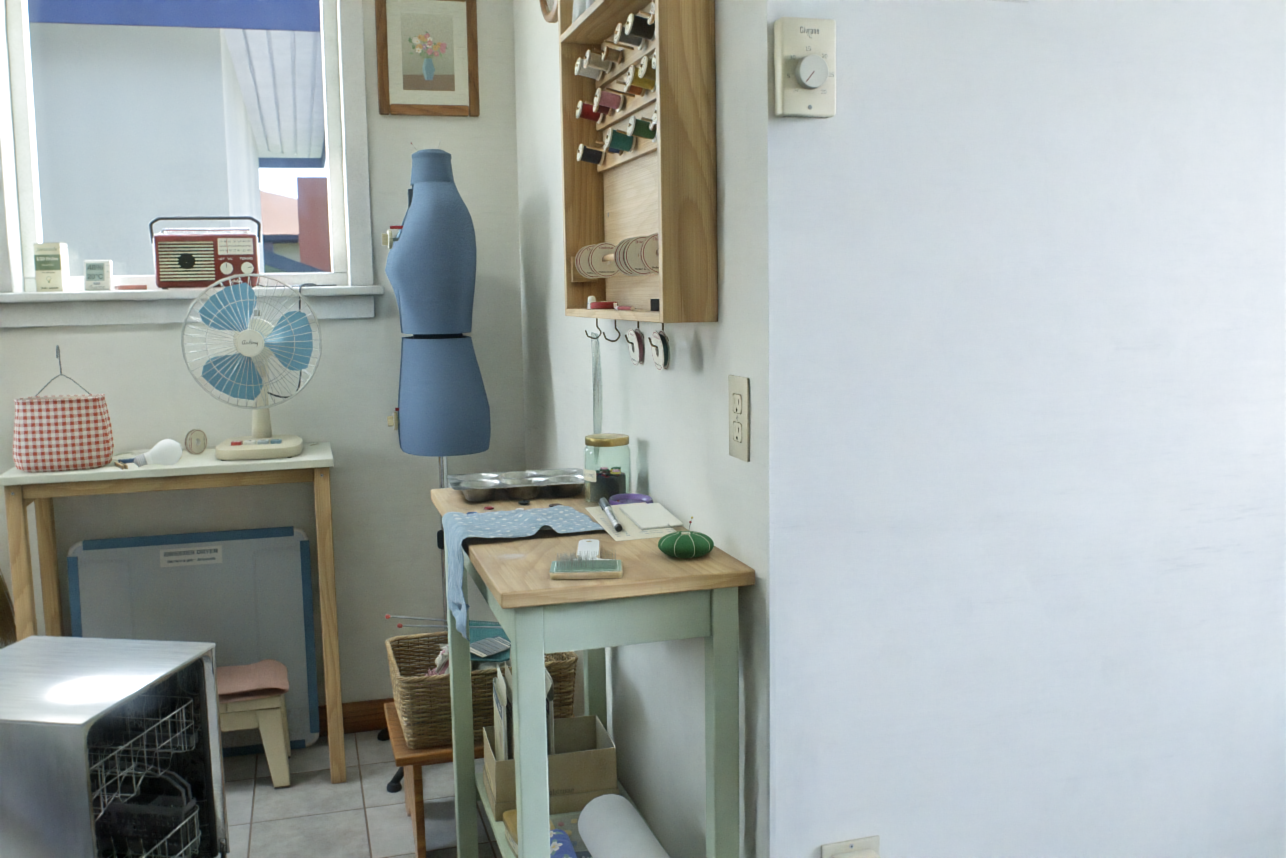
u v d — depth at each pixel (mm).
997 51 1504
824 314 1474
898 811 1590
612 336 2187
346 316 2932
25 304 2714
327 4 2950
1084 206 1568
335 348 2945
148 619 2846
